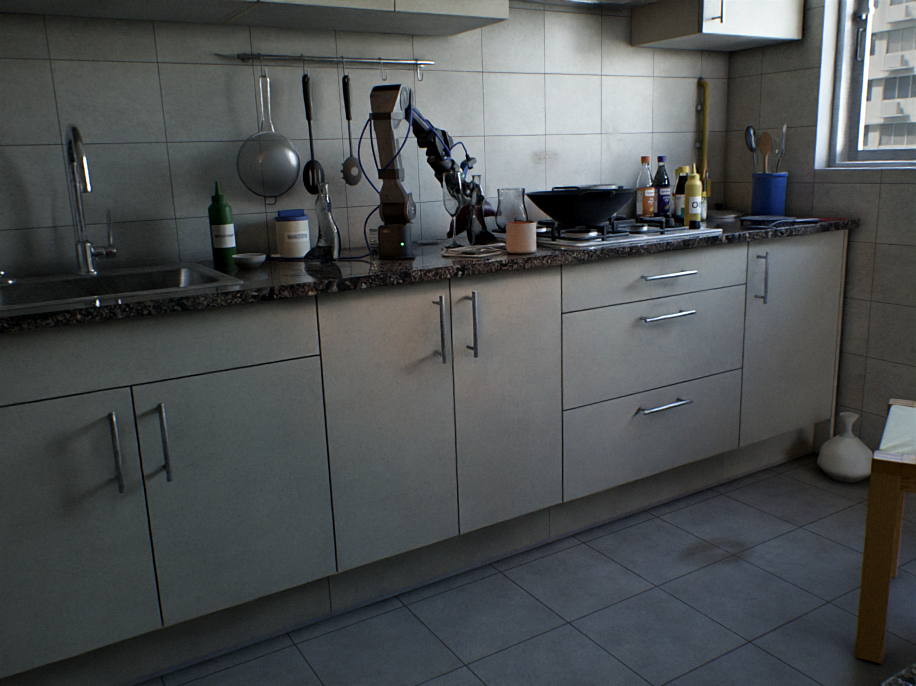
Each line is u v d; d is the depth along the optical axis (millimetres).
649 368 2376
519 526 2303
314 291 1738
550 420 2209
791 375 2743
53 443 1553
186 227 2154
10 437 1512
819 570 2163
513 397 2127
